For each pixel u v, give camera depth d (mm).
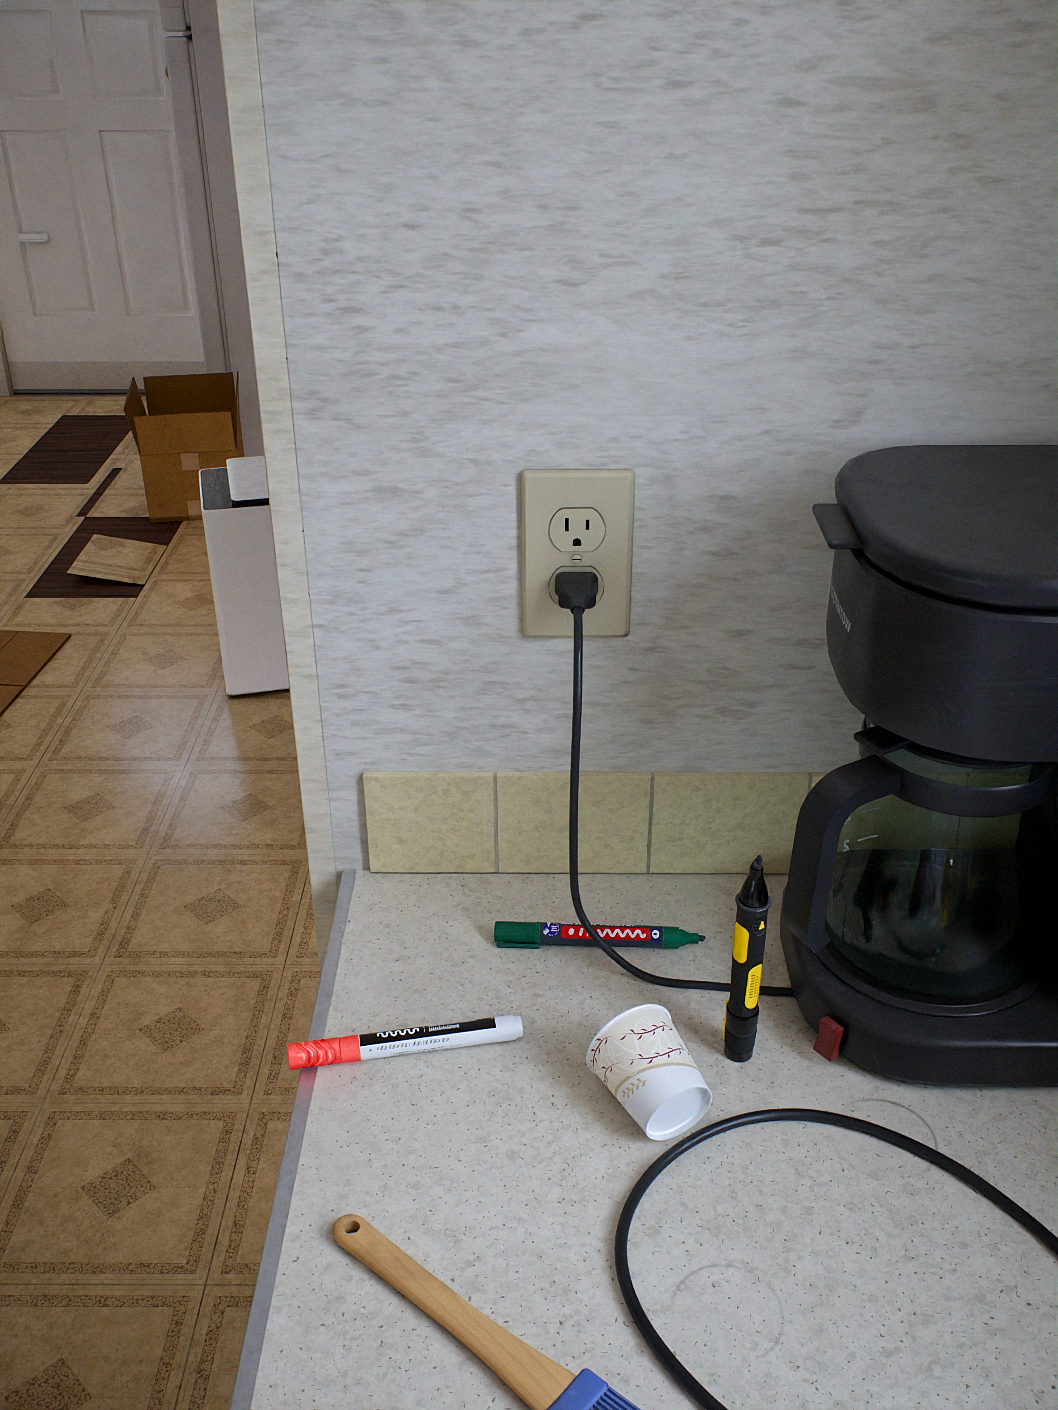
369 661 893
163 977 2231
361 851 970
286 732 2897
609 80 717
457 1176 740
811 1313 667
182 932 2329
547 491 827
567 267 765
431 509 839
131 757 2813
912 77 715
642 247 760
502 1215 718
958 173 739
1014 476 737
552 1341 655
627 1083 753
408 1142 761
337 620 878
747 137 731
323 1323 663
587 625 872
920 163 737
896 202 747
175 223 4637
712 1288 680
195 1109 1984
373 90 720
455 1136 764
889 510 696
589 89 719
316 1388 634
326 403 806
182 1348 1654
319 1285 682
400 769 935
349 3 699
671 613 874
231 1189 1860
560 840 957
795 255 761
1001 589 629
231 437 3797
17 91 4432
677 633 881
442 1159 750
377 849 962
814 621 876
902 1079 787
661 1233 708
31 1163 1899
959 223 752
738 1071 807
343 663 894
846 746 924
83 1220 1816
